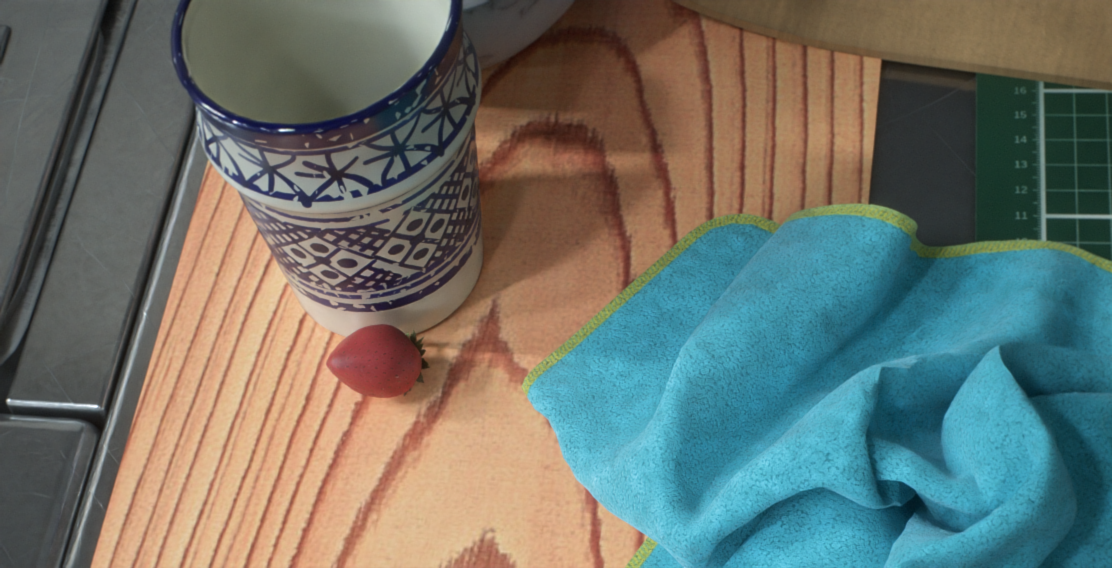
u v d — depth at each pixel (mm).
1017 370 541
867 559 532
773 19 646
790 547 538
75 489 602
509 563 567
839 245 578
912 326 590
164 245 642
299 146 519
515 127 646
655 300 603
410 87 514
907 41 639
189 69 530
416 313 599
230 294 626
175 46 533
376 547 575
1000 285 587
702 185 625
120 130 668
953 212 612
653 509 543
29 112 666
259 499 587
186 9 539
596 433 577
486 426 591
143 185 655
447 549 572
